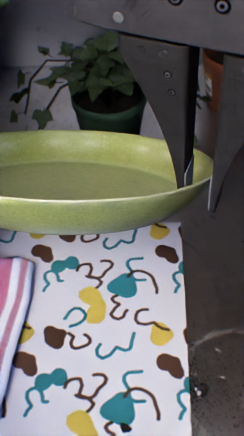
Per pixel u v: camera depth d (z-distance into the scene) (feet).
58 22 2.735
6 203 1.072
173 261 2.021
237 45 0.898
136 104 2.330
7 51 2.852
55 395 1.696
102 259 2.038
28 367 1.761
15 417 1.654
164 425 1.625
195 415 1.650
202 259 2.036
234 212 2.185
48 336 1.832
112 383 1.716
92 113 2.198
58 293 1.944
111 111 2.295
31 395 1.698
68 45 2.187
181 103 1.066
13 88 2.786
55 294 1.942
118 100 2.347
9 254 2.067
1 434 1.622
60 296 1.936
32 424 1.639
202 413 1.654
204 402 1.678
